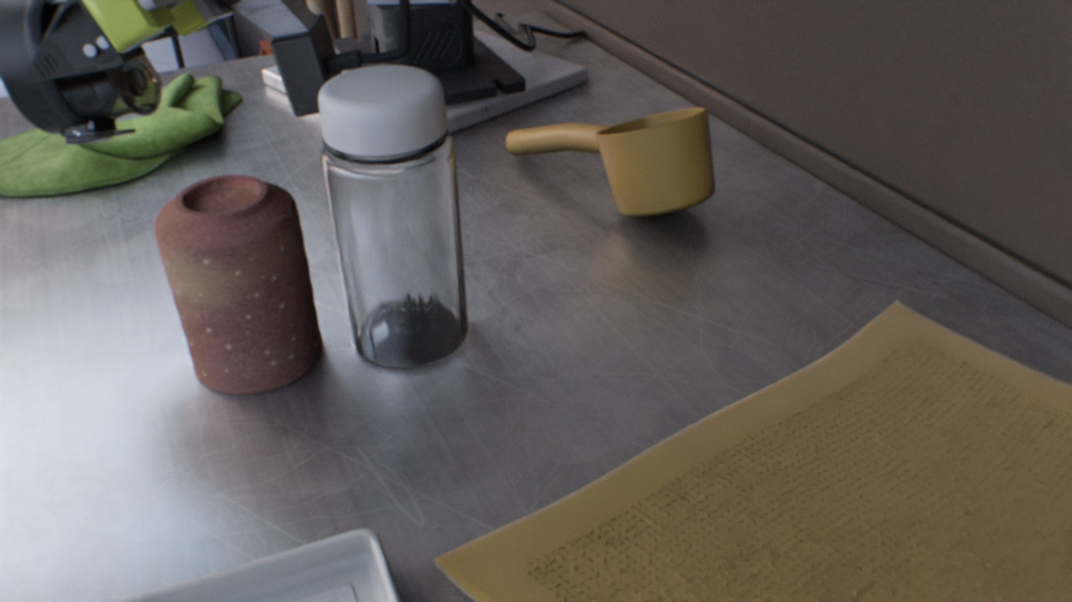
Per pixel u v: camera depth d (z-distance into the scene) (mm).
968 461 414
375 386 472
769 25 668
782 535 380
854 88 607
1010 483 402
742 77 713
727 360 484
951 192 556
